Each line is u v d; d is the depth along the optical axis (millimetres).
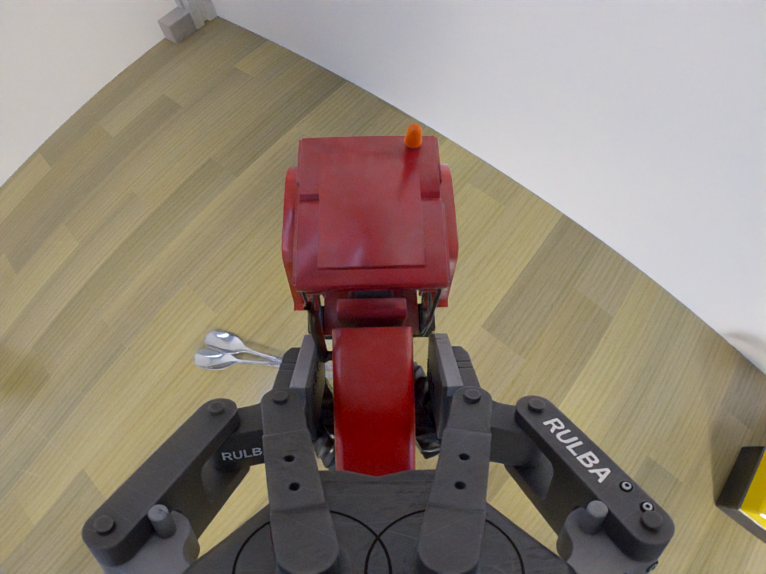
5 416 367
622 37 239
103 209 454
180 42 558
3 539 321
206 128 488
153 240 435
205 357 384
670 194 307
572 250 412
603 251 410
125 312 406
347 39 440
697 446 334
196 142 481
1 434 359
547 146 372
